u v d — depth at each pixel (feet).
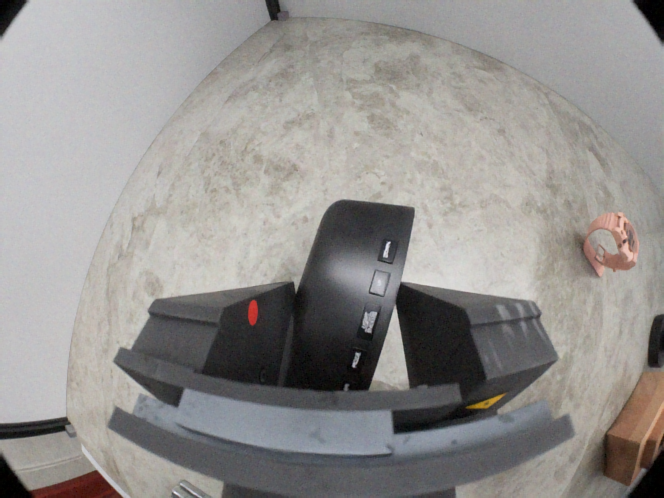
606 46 0.345
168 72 0.837
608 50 0.354
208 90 1.029
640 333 0.456
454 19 0.870
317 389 0.396
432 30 1.012
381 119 0.857
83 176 0.657
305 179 0.806
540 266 0.648
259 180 0.822
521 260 0.663
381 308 0.420
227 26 0.975
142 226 0.827
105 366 0.671
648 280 0.514
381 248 0.451
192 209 0.819
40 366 0.481
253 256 0.746
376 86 0.916
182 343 0.165
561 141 0.782
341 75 0.955
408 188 0.766
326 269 0.458
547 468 0.401
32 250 0.469
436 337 0.238
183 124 0.970
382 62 0.971
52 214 0.547
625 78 0.381
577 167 0.737
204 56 0.978
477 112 0.845
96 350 0.693
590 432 0.395
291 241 0.749
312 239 0.745
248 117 0.923
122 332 0.709
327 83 0.944
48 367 0.534
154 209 0.843
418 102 0.874
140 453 0.554
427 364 0.256
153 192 0.869
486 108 0.850
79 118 0.525
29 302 0.460
